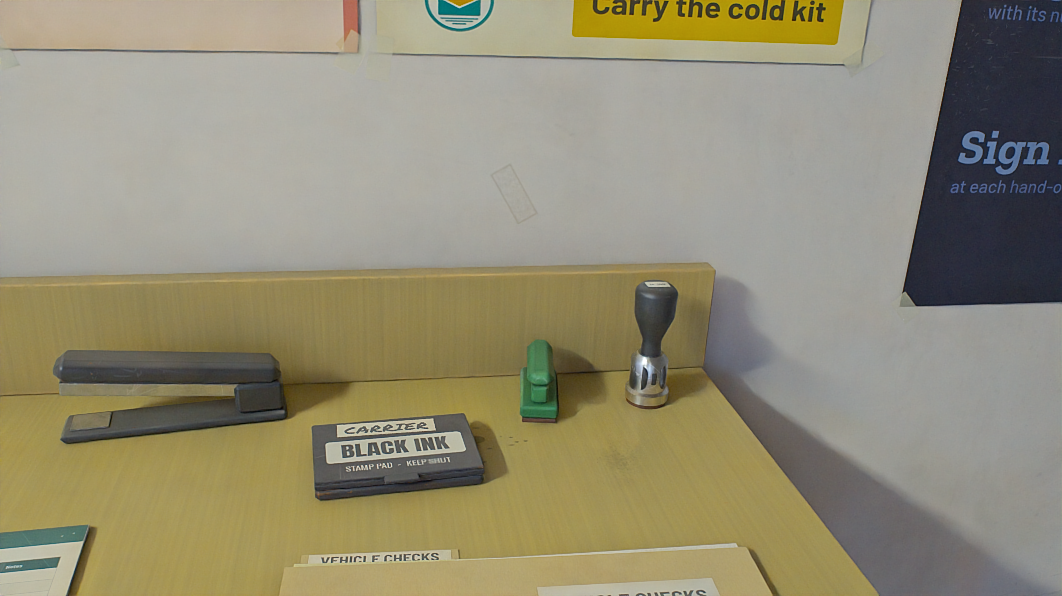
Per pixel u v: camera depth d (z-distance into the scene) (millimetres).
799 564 576
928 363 937
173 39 690
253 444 684
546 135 774
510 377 808
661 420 746
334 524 595
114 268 750
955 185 861
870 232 866
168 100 708
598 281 790
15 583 520
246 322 747
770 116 803
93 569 541
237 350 755
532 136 772
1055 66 832
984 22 803
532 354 755
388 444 661
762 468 683
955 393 959
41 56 680
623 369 828
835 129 819
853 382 929
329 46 713
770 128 808
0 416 704
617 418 746
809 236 856
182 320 736
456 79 743
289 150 740
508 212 794
